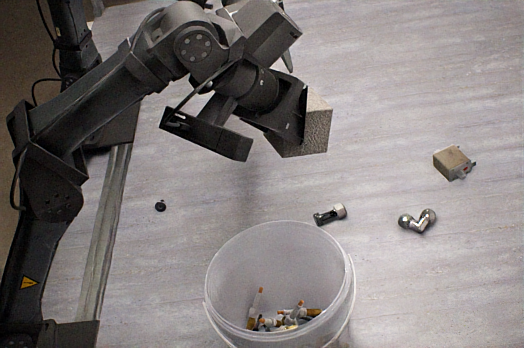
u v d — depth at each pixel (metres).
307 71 1.657
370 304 1.205
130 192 1.490
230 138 0.938
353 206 1.358
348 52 1.678
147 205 1.456
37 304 1.061
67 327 1.236
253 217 1.384
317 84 1.619
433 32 1.674
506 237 1.246
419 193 1.351
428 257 1.248
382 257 1.266
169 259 1.350
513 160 1.364
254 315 1.159
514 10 1.678
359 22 1.751
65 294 1.335
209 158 1.518
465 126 1.448
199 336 1.222
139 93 0.913
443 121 1.469
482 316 1.150
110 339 1.249
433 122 1.472
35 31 3.815
